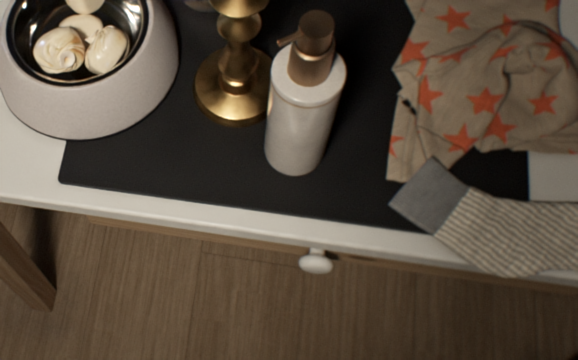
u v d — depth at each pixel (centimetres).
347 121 70.5
